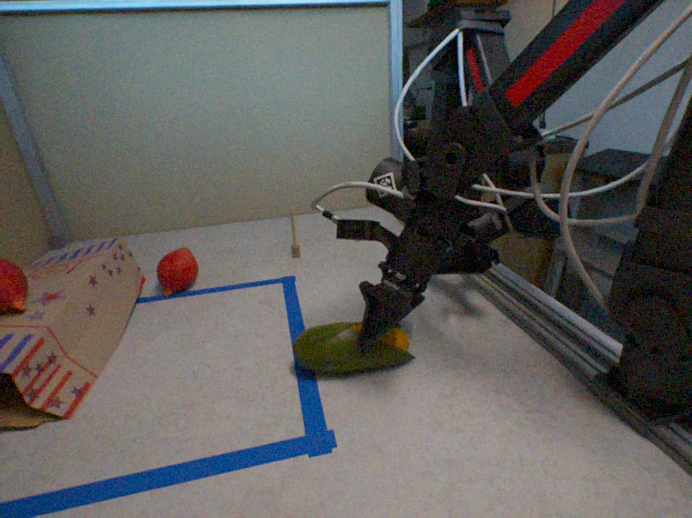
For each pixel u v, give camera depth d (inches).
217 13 37.01
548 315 21.74
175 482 14.18
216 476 14.32
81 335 20.52
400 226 39.67
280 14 38.13
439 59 26.35
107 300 23.23
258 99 40.44
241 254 35.02
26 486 14.40
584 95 55.09
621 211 51.79
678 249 12.69
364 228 18.31
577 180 51.89
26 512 13.45
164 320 25.00
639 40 46.19
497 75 23.15
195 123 39.99
